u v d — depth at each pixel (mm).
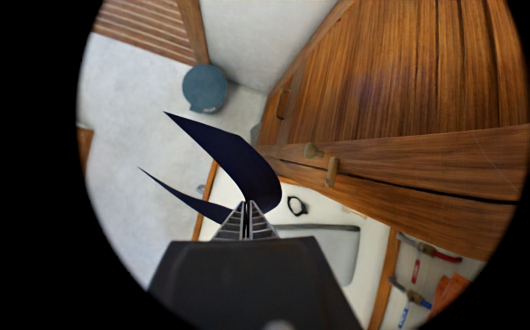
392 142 206
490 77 137
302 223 571
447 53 175
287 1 585
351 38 394
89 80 1076
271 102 1217
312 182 357
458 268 434
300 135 503
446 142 150
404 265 586
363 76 303
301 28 691
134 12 1232
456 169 136
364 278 618
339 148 303
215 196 500
